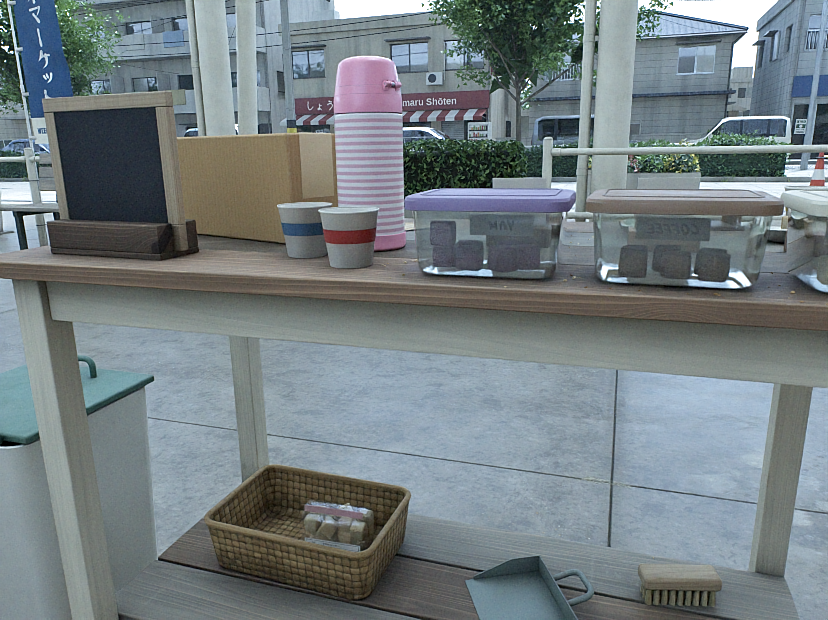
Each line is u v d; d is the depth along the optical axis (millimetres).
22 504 832
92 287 640
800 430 797
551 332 502
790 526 829
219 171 752
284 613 793
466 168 4262
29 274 620
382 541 823
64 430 694
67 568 746
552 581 809
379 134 620
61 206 681
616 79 4183
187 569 879
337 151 641
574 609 791
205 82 5136
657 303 441
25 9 5085
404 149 4340
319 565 807
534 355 511
